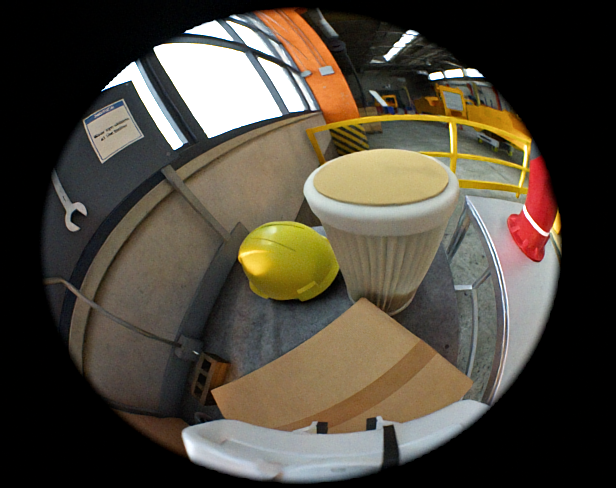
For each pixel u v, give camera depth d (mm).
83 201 102
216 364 274
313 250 320
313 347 174
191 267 473
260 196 837
